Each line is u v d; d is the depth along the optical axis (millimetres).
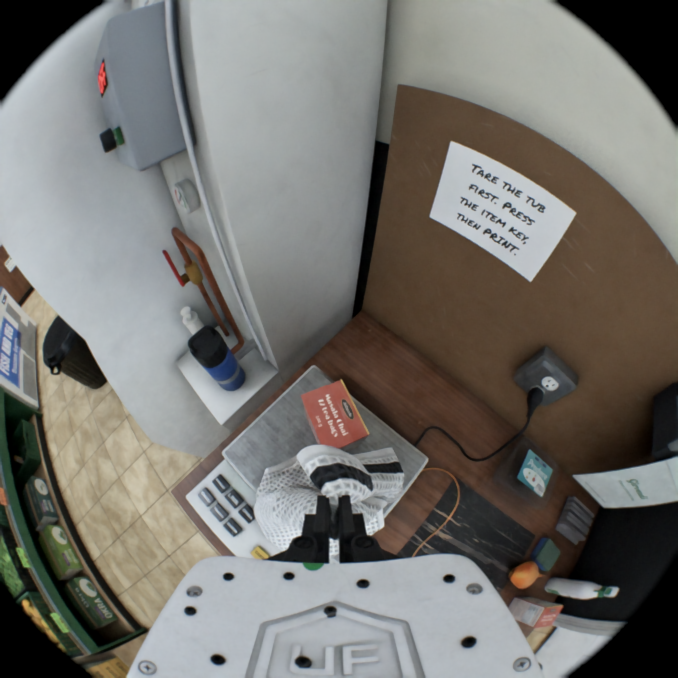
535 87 117
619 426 249
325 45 151
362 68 208
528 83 119
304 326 588
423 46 163
